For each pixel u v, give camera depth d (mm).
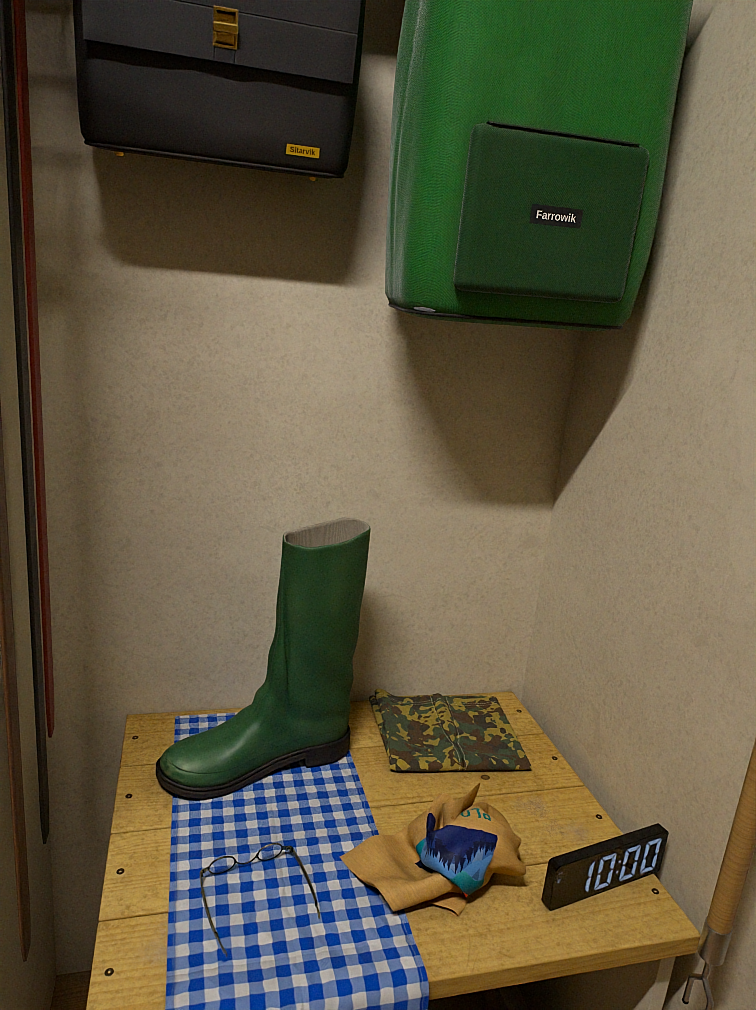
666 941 748
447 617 1132
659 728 862
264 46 726
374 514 1050
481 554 1114
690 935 756
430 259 770
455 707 1118
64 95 809
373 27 865
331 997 654
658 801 862
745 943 727
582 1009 935
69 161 828
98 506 950
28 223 688
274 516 1014
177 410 939
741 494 740
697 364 806
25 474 693
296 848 821
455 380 1021
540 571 1149
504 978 704
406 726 1057
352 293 950
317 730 950
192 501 979
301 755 949
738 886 659
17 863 683
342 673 939
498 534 1111
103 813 1084
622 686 936
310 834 845
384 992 666
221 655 1056
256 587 1038
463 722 1081
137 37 699
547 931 745
